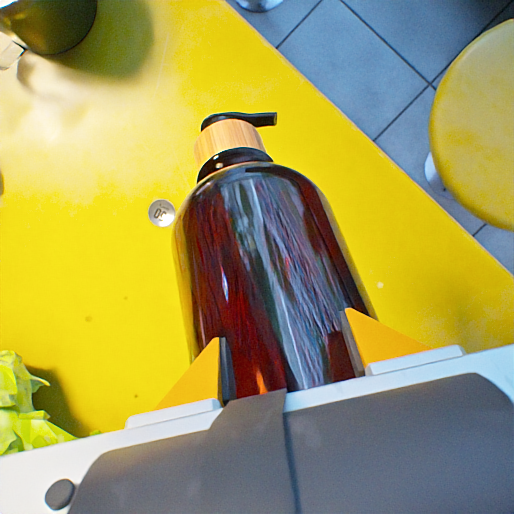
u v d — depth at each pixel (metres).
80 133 0.453
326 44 1.163
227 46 0.437
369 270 0.433
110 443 0.113
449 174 0.715
